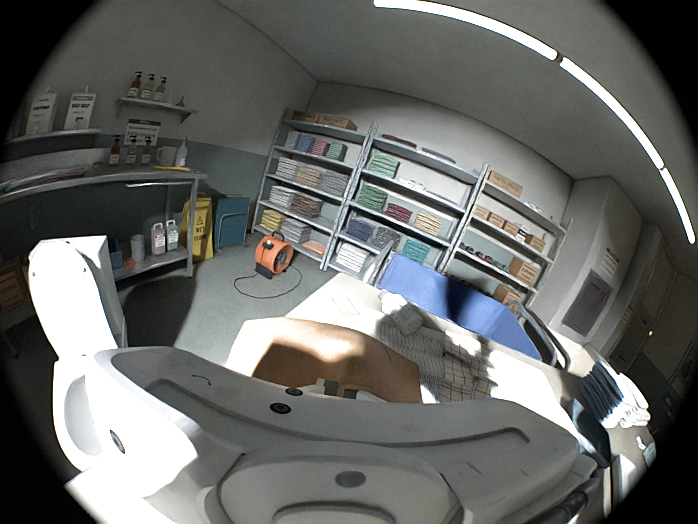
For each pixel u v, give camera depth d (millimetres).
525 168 1747
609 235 958
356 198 2526
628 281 846
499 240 2088
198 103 1134
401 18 730
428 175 2204
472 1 345
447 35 748
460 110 1793
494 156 1862
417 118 2049
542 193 1733
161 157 1013
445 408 76
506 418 57
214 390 59
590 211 1153
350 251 2456
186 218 1527
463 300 994
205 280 1482
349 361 142
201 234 1630
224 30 789
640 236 697
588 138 740
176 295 1183
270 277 1880
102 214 779
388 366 184
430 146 2100
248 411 54
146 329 816
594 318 1160
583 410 176
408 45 1036
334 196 2186
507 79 880
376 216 2537
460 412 70
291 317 323
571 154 1129
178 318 1029
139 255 958
